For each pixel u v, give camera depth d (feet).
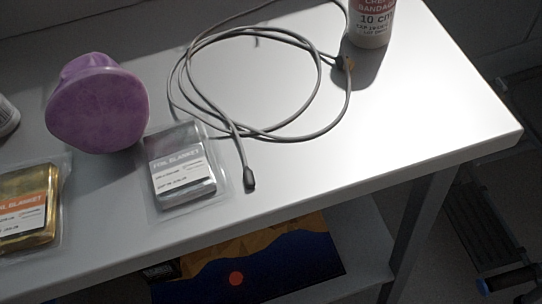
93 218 1.478
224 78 1.763
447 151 1.481
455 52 1.714
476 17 3.075
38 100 1.797
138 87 1.445
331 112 1.618
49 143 1.671
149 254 1.400
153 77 1.805
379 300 3.706
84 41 1.965
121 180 1.549
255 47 1.840
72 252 1.419
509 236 3.666
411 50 1.743
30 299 1.396
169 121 1.671
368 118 1.586
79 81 1.360
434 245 4.192
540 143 2.883
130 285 3.119
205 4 2.022
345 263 3.047
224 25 1.933
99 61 1.623
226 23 1.939
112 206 1.496
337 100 1.645
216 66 1.803
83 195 1.531
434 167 1.519
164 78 1.795
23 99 1.808
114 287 3.123
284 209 1.436
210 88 1.741
